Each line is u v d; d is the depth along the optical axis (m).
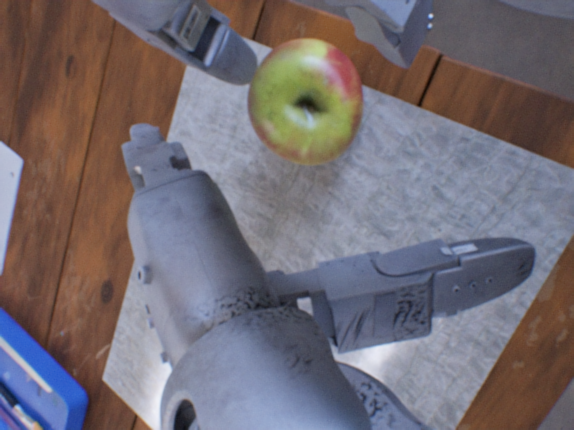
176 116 0.407
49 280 0.539
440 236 0.299
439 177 0.295
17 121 0.539
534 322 0.277
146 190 0.181
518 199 0.273
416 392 0.319
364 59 0.314
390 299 0.160
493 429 0.296
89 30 0.457
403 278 0.161
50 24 0.488
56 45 0.486
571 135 0.257
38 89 0.511
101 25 0.447
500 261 0.169
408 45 0.167
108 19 0.441
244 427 0.104
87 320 0.509
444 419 0.310
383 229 0.318
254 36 0.362
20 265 0.569
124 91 0.440
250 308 0.143
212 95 0.384
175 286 0.148
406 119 0.302
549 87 0.943
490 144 0.278
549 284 0.271
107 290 0.485
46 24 0.491
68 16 0.471
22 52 0.521
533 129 0.266
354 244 0.331
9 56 0.534
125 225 0.460
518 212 0.274
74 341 0.526
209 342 0.128
